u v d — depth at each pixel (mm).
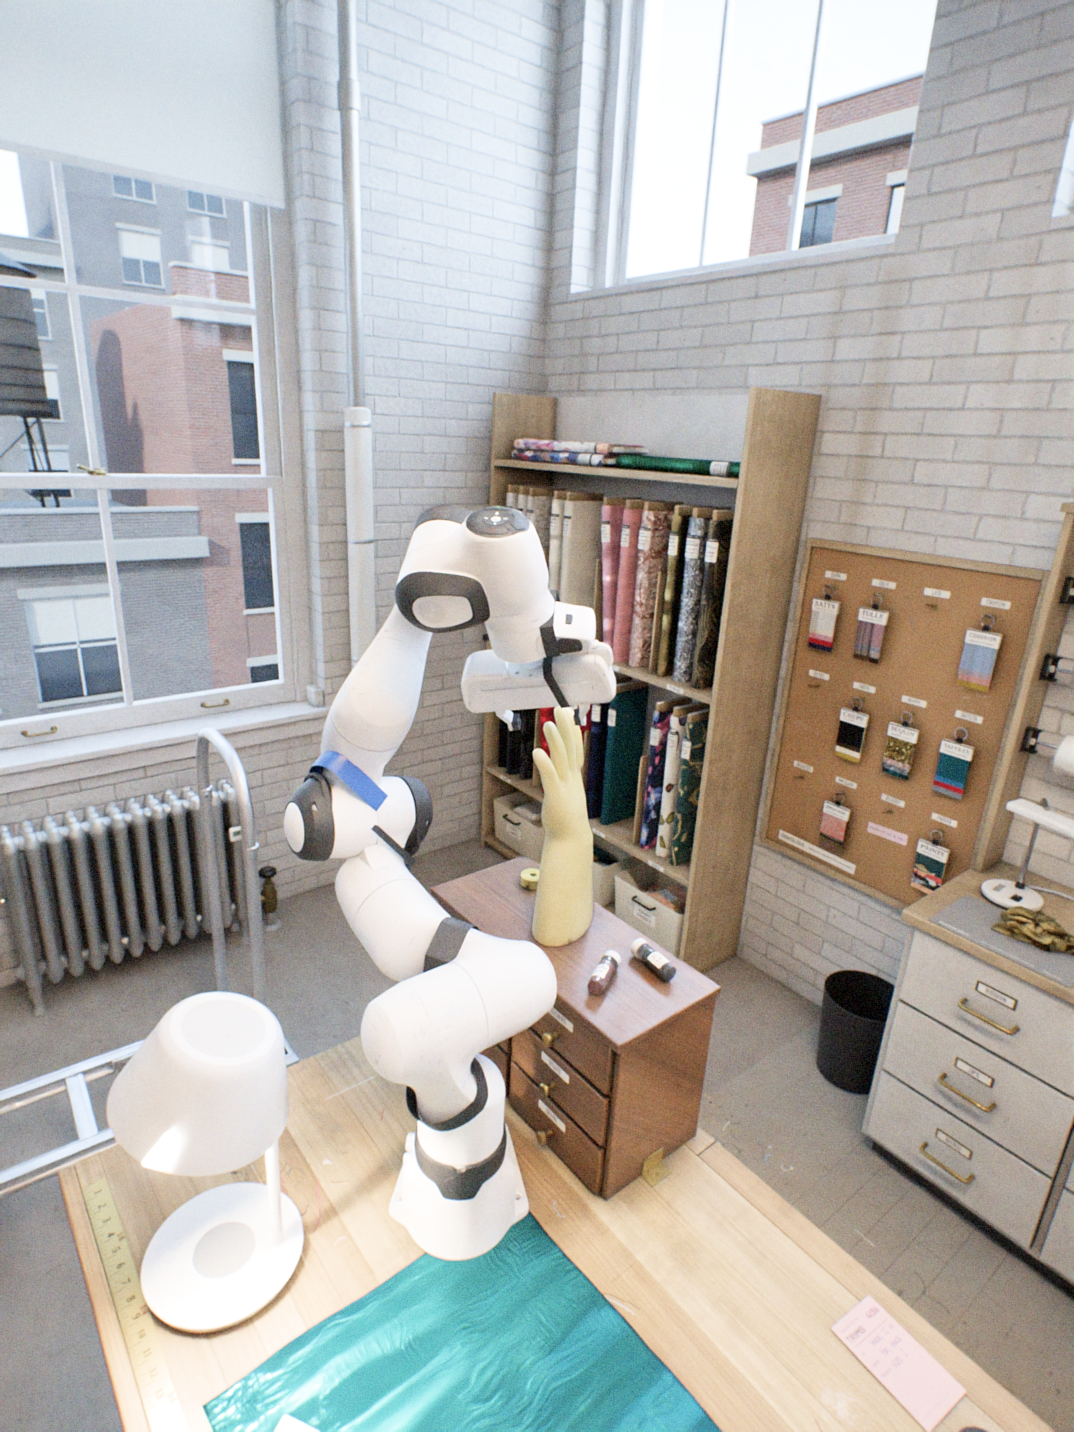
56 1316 1807
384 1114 1235
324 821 1081
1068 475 2023
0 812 2668
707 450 2867
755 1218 1094
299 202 2728
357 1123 1217
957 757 2312
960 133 2081
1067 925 1999
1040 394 2041
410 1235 1051
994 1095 1942
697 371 2859
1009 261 2044
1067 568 1981
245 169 2613
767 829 2935
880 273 2301
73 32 2258
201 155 2528
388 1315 954
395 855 1146
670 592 2742
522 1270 1012
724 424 2791
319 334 2860
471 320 3207
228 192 2597
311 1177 1126
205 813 2180
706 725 2825
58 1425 1612
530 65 3057
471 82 2937
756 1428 860
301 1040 2648
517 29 2986
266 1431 840
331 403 2957
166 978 2914
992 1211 1996
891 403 2340
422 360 3128
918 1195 2191
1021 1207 1936
